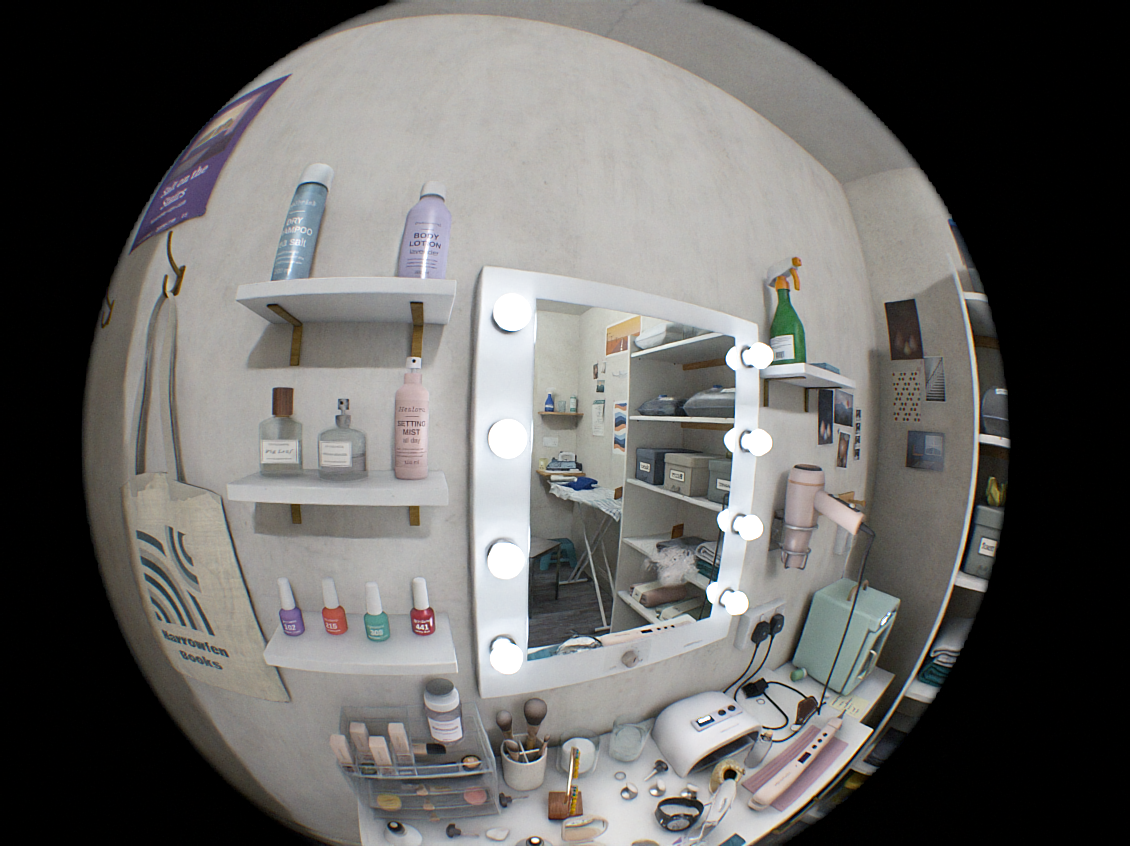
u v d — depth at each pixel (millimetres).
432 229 372
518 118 458
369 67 349
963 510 507
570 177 496
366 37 312
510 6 354
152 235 242
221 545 351
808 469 601
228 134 264
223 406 367
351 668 330
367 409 438
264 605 397
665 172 552
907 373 760
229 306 355
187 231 294
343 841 393
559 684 506
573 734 580
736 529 583
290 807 363
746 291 626
